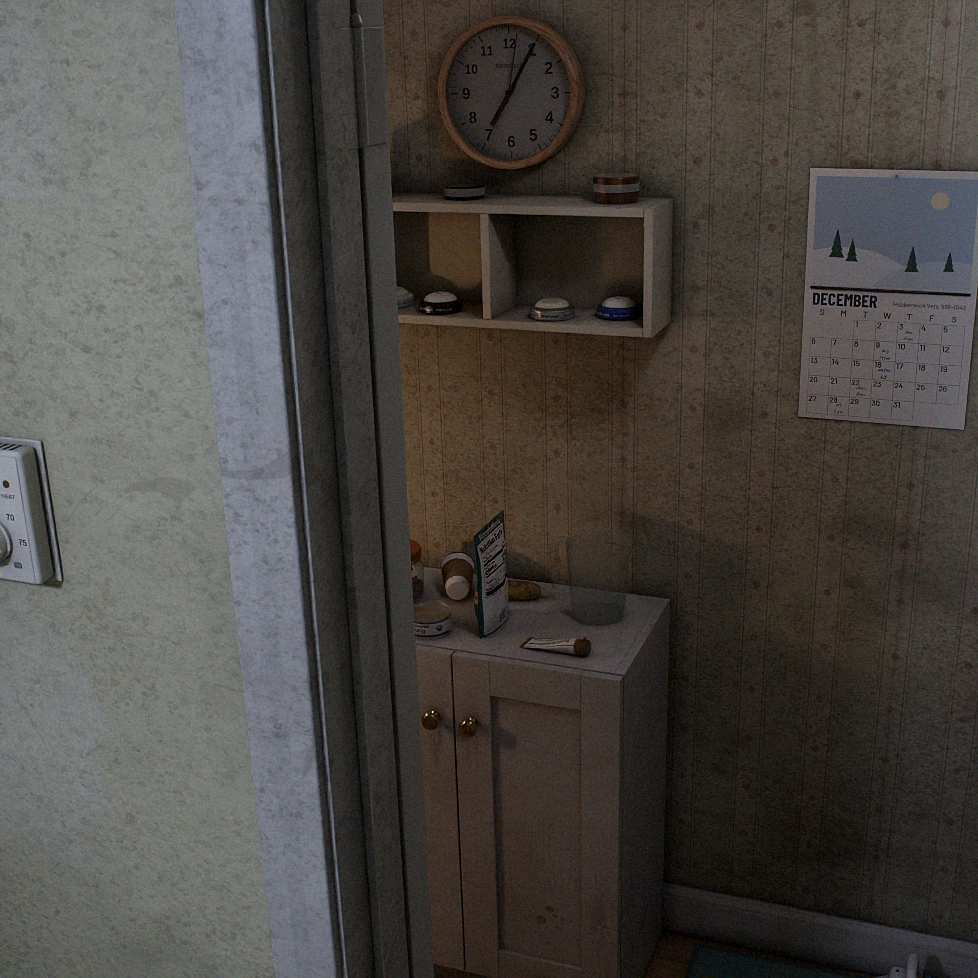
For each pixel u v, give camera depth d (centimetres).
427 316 231.3
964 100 200.2
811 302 219.1
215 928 116.8
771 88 210.3
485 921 244.2
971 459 218.1
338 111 93.7
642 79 217.5
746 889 262.7
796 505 232.2
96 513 105.6
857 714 241.1
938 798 240.5
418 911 126.6
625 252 227.9
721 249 222.1
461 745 232.6
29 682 115.1
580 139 224.8
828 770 247.1
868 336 217.4
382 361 107.3
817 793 249.5
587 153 225.1
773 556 237.0
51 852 121.7
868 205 210.5
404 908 123.5
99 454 103.5
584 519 248.7
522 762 229.9
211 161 89.1
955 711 233.7
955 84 200.0
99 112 93.1
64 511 106.8
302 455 96.3
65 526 107.3
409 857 123.5
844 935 256.1
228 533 99.1
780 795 252.7
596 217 227.8
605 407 239.5
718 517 238.4
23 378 103.8
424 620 231.6
